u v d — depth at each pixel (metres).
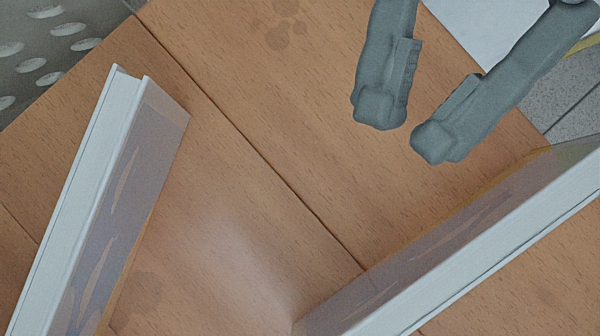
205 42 0.746
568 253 0.741
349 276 0.740
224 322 0.739
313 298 0.739
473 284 0.524
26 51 0.853
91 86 0.744
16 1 0.754
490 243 0.528
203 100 0.744
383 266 0.690
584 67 1.489
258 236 0.741
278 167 0.743
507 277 0.740
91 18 0.825
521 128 0.744
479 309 0.740
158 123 0.612
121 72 0.543
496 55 0.925
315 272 0.740
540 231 0.528
